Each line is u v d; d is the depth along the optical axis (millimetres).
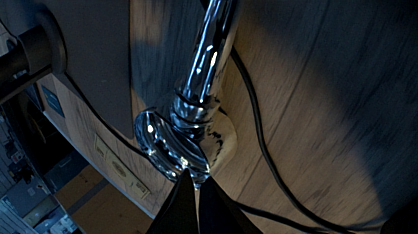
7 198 2388
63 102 433
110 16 213
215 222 117
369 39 104
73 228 4005
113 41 231
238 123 196
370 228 164
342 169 157
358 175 150
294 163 183
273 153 191
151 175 350
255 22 142
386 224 138
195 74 151
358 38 108
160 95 236
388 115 117
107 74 270
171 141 254
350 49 115
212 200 126
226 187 254
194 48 143
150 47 209
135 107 275
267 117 176
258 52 153
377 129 126
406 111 107
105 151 410
